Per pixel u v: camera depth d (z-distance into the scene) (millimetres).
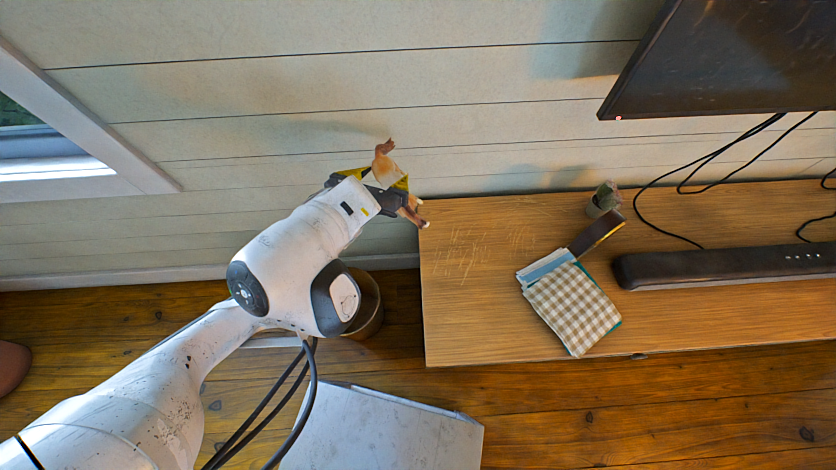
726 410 1092
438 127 669
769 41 406
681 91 473
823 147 809
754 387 1128
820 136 768
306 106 600
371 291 1249
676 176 892
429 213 860
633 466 1016
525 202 875
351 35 485
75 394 1146
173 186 770
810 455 1020
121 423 205
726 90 475
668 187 896
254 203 888
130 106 574
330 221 389
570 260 761
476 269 773
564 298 698
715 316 705
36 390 1158
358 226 407
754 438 1048
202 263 1250
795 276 699
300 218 375
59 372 1185
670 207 860
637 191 890
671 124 701
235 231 1030
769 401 1104
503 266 776
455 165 788
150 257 1170
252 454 1047
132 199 835
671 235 811
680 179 907
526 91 599
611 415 1091
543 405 1111
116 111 582
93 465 187
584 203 870
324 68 532
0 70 477
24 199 774
